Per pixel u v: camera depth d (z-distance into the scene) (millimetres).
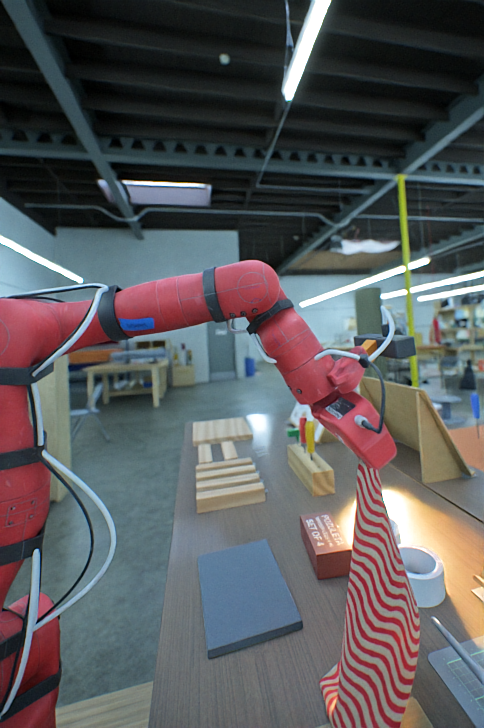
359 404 400
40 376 415
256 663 500
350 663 406
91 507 2791
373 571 432
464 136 6467
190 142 6053
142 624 1602
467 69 4935
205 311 420
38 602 434
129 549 2192
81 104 4867
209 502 952
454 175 7392
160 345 10307
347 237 12493
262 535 821
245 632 540
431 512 880
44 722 437
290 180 8165
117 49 4268
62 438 3069
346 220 9625
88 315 404
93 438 4868
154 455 3987
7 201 7270
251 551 742
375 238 12770
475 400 1417
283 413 2086
